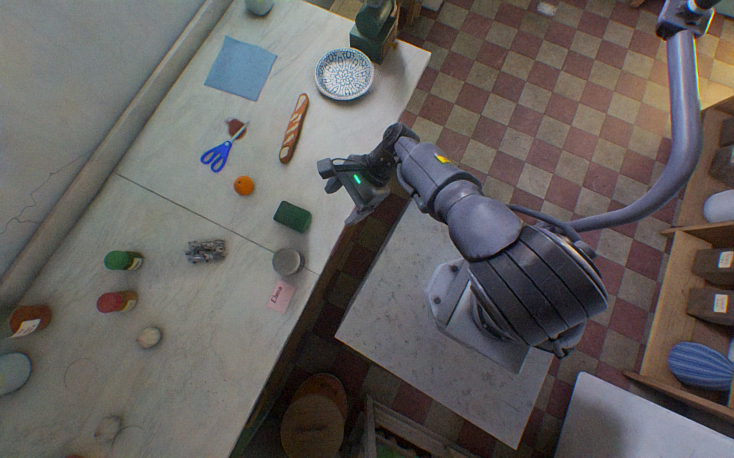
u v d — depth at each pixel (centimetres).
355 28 81.4
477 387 67.9
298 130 80.6
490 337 51.9
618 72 185.4
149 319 71.6
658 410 104.6
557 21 193.6
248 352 70.1
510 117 178.2
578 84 183.4
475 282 18.5
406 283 72.9
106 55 67.9
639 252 160.8
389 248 74.8
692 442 92.0
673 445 96.1
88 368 69.2
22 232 68.0
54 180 69.4
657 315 143.0
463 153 173.0
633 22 193.7
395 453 106.8
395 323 70.8
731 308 125.9
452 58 187.0
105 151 75.6
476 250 19.4
